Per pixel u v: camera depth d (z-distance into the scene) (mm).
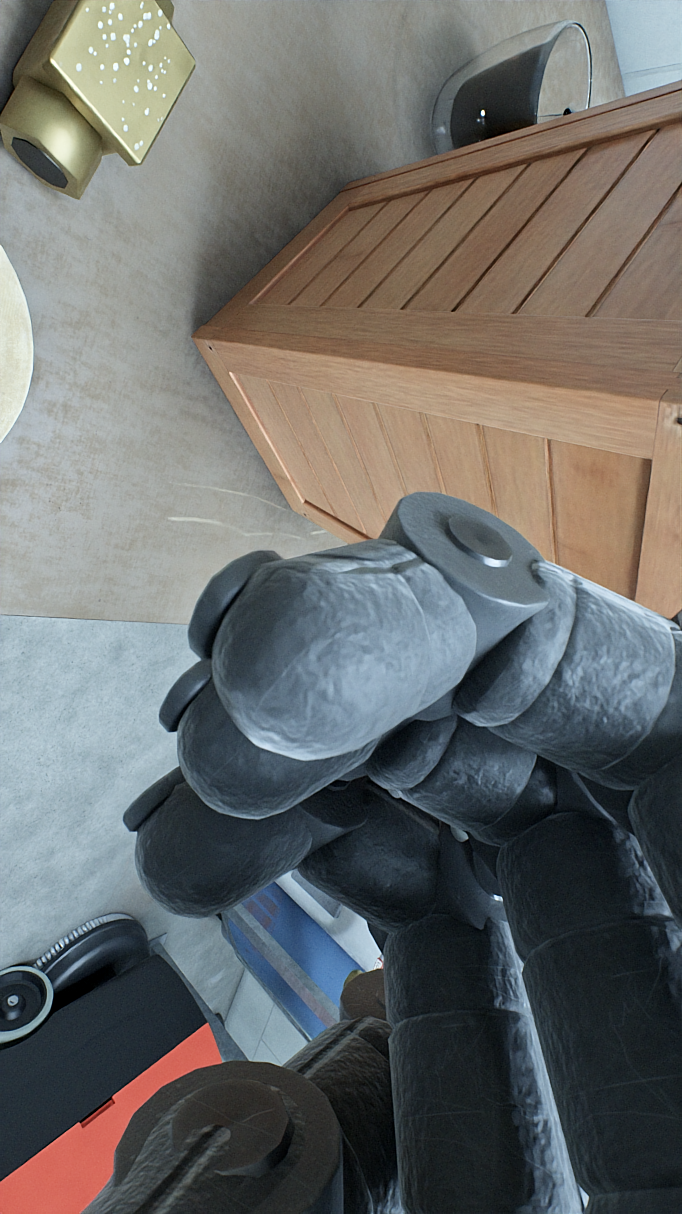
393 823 71
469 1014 61
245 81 332
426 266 286
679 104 264
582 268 225
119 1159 54
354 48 378
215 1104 60
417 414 257
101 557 368
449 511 52
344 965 1925
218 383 388
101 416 336
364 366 250
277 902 2115
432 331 238
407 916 70
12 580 330
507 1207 51
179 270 341
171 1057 1479
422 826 73
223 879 59
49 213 282
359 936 1715
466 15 442
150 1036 1512
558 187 280
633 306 197
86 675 1459
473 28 453
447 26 432
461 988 63
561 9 527
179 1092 63
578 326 197
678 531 193
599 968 50
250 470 437
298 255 370
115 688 1542
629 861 55
